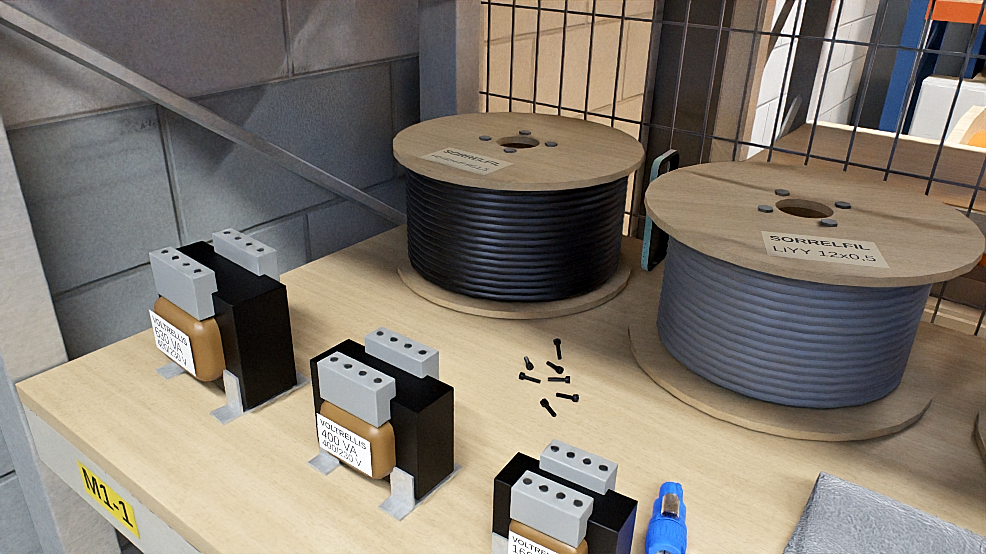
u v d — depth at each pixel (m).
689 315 0.748
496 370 0.787
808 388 0.699
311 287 0.949
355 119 1.157
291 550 0.560
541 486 0.497
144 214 0.923
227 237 0.731
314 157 1.114
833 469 0.657
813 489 0.618
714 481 0.639
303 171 1.005
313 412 0.714
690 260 0.733
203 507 0.598
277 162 0.976
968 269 0.645
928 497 0.627
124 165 0.885
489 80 1.288
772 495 0.625
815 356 0.684
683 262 0.749
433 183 0.869
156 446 0.664
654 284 0.979
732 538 0.581
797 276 0.625
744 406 0.718
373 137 1.199
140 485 0.619
